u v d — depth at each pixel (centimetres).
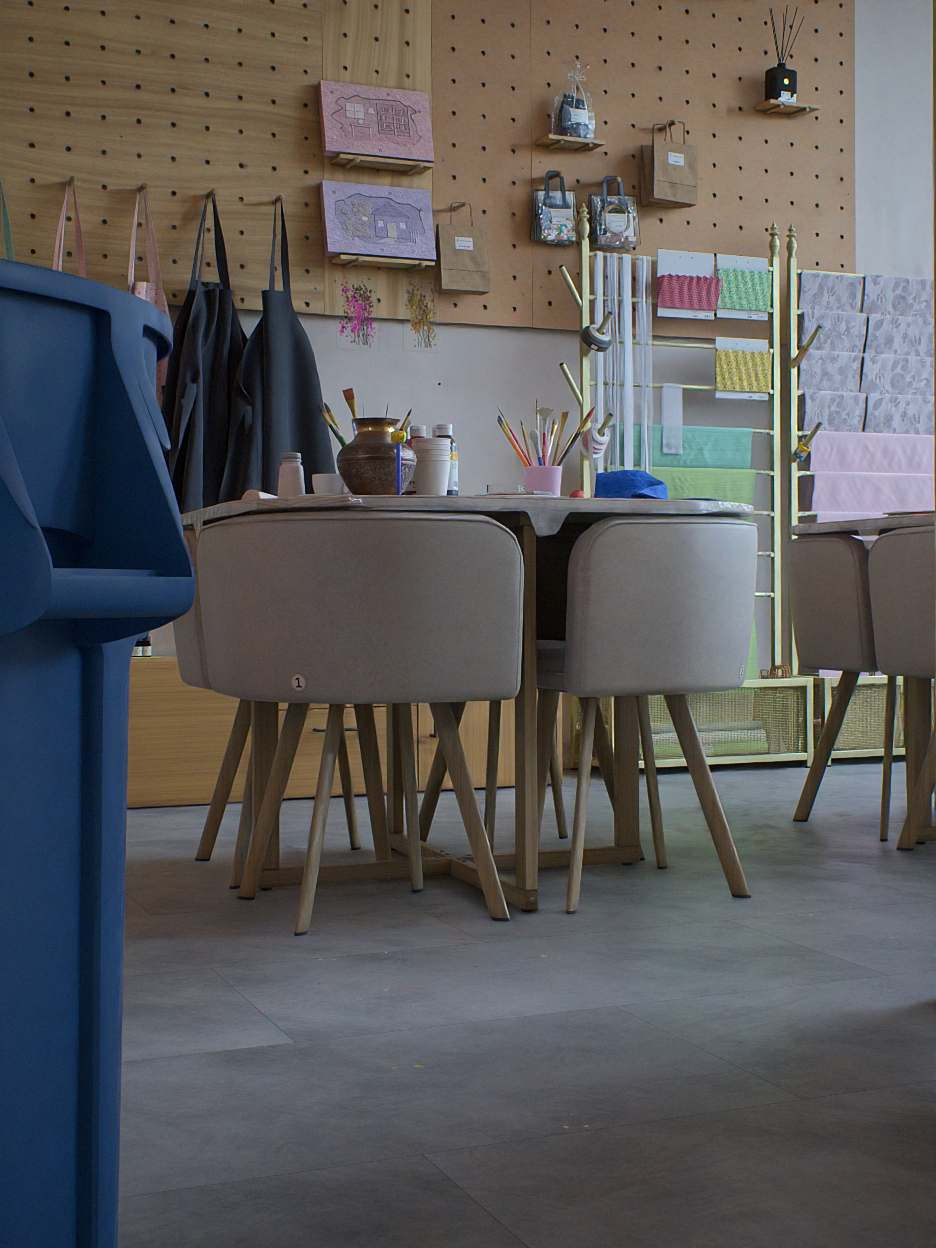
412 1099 187.7
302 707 308.1
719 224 565.8
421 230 517.1
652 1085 192.5
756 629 577.2
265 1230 149.0
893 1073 196.6
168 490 105.9
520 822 299.9
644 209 554.7
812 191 580.1
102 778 110.5
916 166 601.6
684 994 236.4
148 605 100.2
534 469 333.8
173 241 494.0
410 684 278.6
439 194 526.4
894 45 597.4
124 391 106.9
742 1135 174.4
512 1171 163.9
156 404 110.6
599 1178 161.8
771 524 564.6
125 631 107.1
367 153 507.9
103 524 108.0
